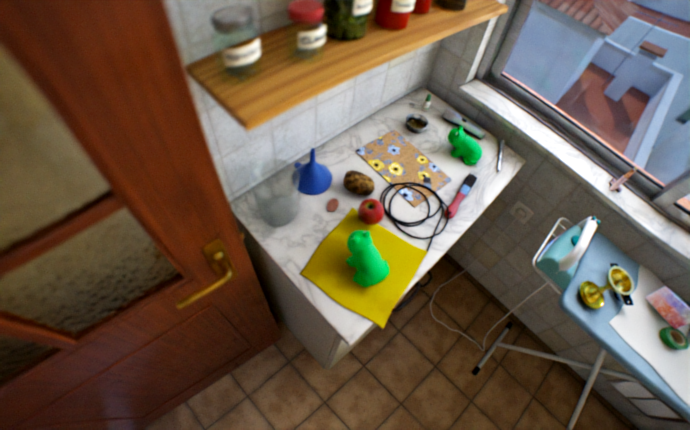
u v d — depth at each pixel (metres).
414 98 1.207
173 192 0.447
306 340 1.283
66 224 0.362
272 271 0.921
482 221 1.484
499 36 1.001
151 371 0.839
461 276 1.765
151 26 0.270
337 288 0.783
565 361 1.187
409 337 1.567
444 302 1.677
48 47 0.224
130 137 0.340
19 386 0.498
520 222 1.305
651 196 0.905
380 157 1.021
